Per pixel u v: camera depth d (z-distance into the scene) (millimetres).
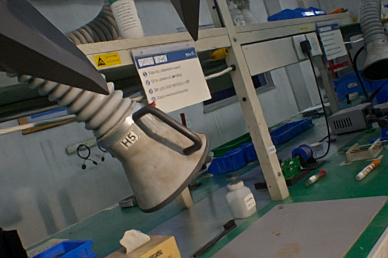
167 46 920
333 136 1825
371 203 879
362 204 891
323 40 1522
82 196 3701
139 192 651
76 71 143
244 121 5673
